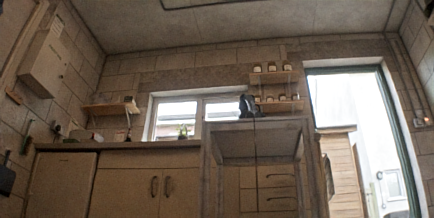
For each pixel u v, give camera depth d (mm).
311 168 1119
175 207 1715
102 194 1823
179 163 1868
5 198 1672
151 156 1924
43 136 2190
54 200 1823
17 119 1902
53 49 2176
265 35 3068
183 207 1708
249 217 1621
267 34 3054
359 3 2625
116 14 2814
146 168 1882
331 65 2925
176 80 2986
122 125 2792
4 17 1789
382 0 2564
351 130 4323
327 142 4399
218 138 1428
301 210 1443
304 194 1485
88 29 2971
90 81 2986
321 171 1699
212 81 2908
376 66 2856
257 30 3008
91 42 3031
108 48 3260
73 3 2659
